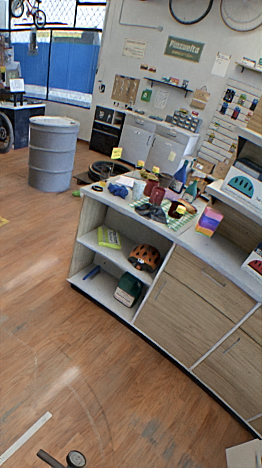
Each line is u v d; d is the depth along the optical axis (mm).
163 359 1841
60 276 2190
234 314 1177
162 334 1681
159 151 3123
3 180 3121
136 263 1507
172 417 1639
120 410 1654
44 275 2189
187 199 1332
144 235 1601
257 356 1201
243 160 767
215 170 2868
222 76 1915
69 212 2724
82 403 1670
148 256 1453
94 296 1948
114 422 1618
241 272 1052
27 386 1714
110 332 1931
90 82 3203
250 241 1090
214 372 1519
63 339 1886
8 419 1612
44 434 1576
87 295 2049
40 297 2067
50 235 2478
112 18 2046
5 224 2558
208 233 1151
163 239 1516
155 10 1665
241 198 840
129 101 3042
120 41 2301
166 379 1766
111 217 1687
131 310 1900
